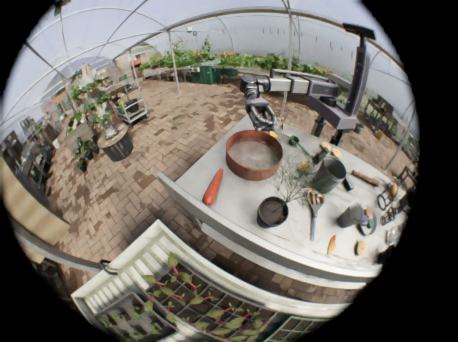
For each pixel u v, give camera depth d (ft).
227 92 11.853
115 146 5.395
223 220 0.942
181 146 6.495
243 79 1.631
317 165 1.578
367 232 0.527
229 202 1.383
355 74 1.185
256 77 1.661
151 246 1.364
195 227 3.602
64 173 5.453
